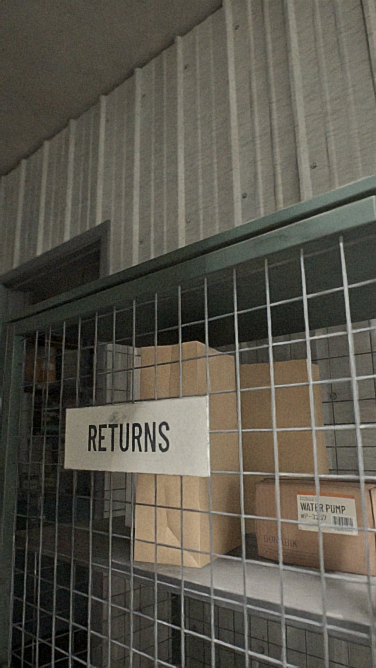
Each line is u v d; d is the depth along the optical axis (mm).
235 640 1189
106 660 1499
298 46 1344
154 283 712
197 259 658
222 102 1525
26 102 2053
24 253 2312
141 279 734
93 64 1848
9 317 1024
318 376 1032
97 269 4030
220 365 853
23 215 2396
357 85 1193
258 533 740
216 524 755
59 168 2212
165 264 704
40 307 937
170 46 1767
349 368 1094
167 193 1643
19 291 2510
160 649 1353
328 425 1109
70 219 2067
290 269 730
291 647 1085
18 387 977
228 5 1564
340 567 648
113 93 1991
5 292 2450
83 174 2052
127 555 768
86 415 773
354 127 1179
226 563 710
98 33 1701
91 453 749
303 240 545
